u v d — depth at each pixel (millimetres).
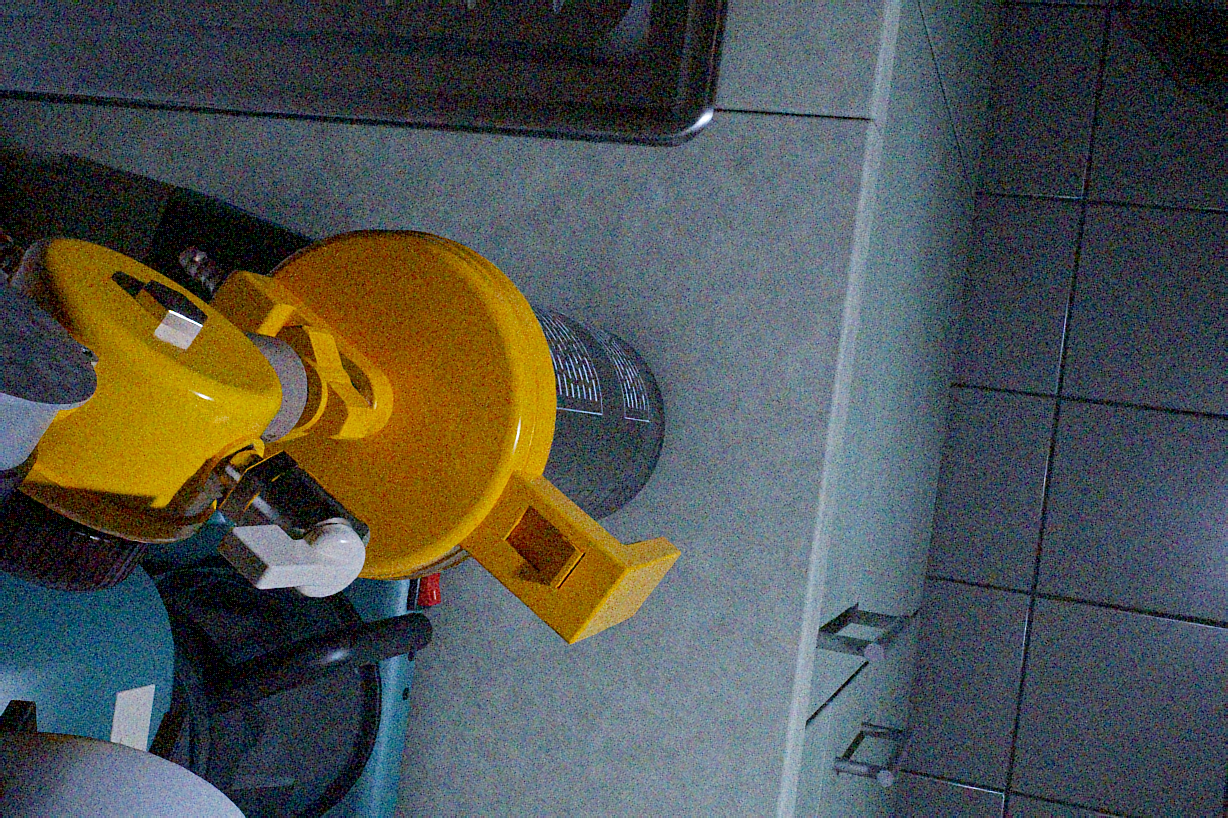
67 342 291
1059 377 1454
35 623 424
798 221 633
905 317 930
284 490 317
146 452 311
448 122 684
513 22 685
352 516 320
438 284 445
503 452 435
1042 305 1462
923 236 975
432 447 442
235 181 722
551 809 651
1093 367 1443
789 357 630
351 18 712
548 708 655
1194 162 1426
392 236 451
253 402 324
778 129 638
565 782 650
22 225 761
